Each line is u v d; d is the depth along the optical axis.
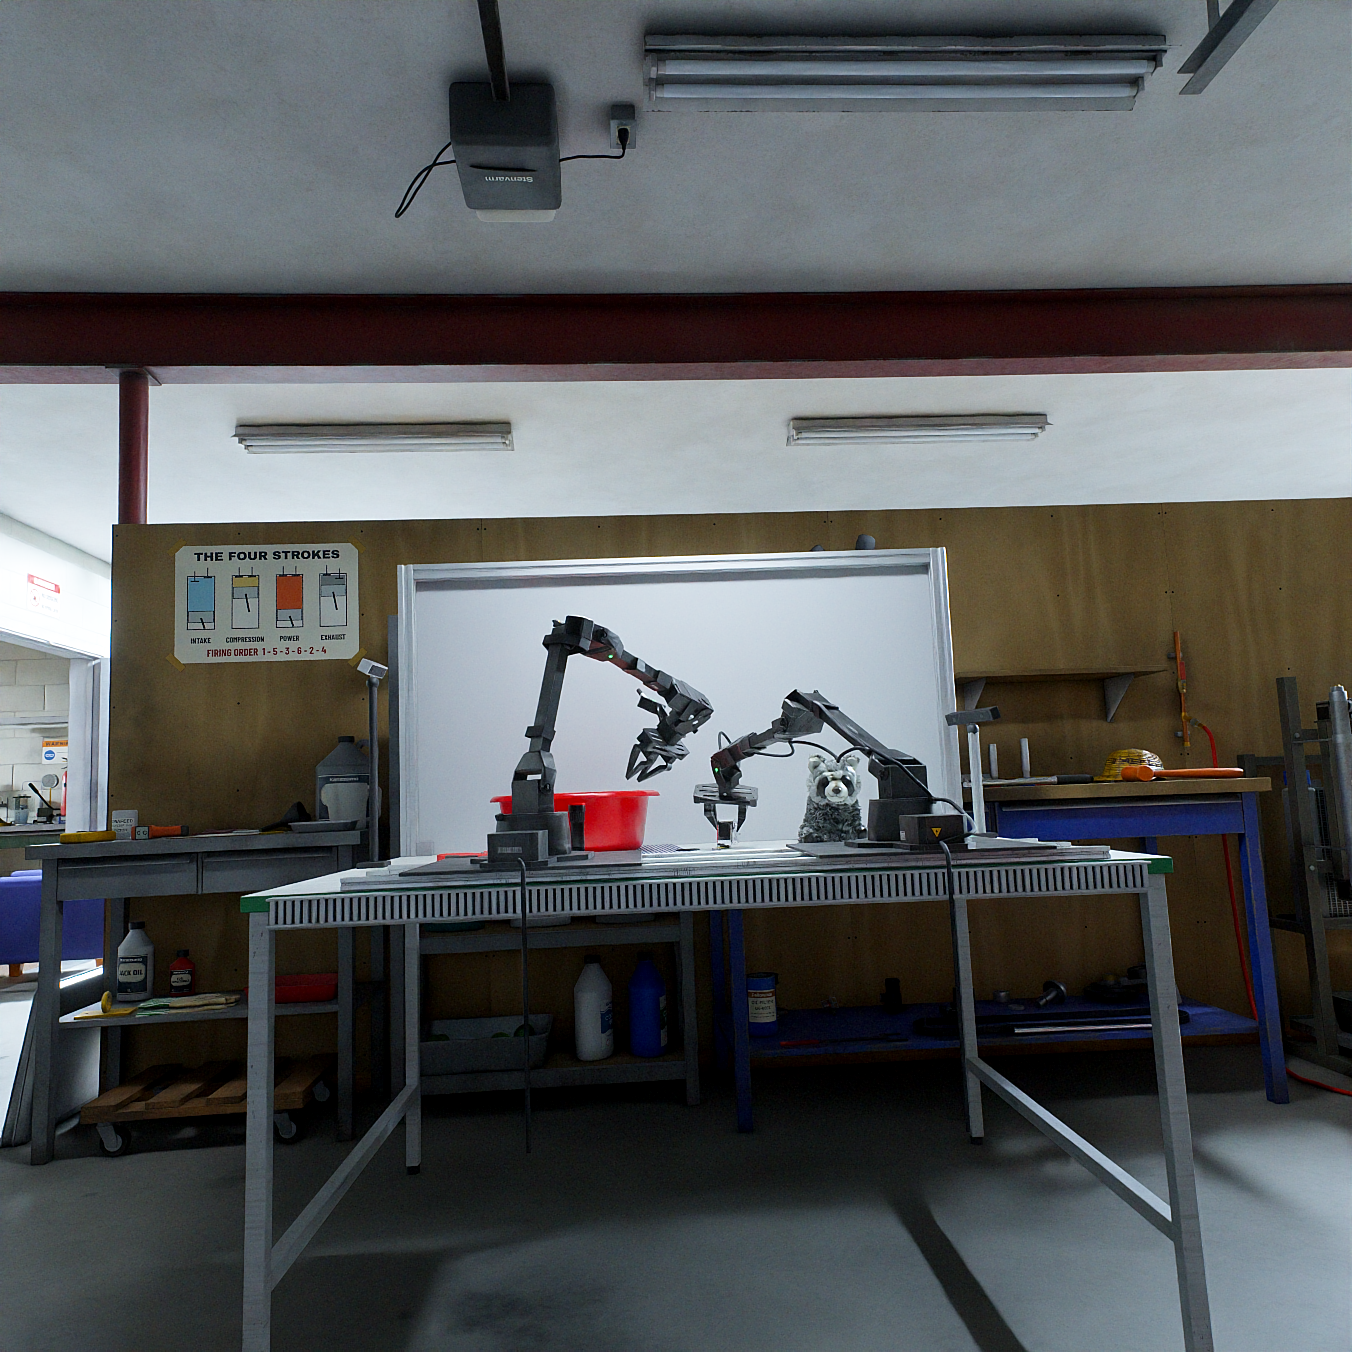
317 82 2.538
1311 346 3.849
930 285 3.664
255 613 3.441
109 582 7.176
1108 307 3.814
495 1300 1.898
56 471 5.264
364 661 2.231
